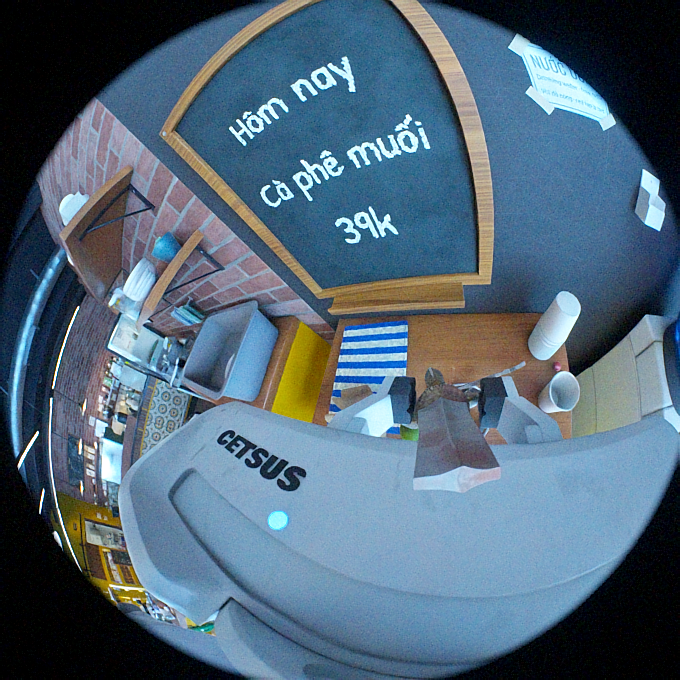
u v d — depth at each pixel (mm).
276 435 60
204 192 290
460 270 363
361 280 478
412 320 568
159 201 293
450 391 81
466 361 445
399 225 313
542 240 226
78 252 150
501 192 195
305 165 235
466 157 166
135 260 559
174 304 969
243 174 250
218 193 277
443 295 385
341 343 650
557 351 324
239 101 117
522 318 407
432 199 248
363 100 127
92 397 1795
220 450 55
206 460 51
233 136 176
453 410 65
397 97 115
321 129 175
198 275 617
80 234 123
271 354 712
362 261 419
